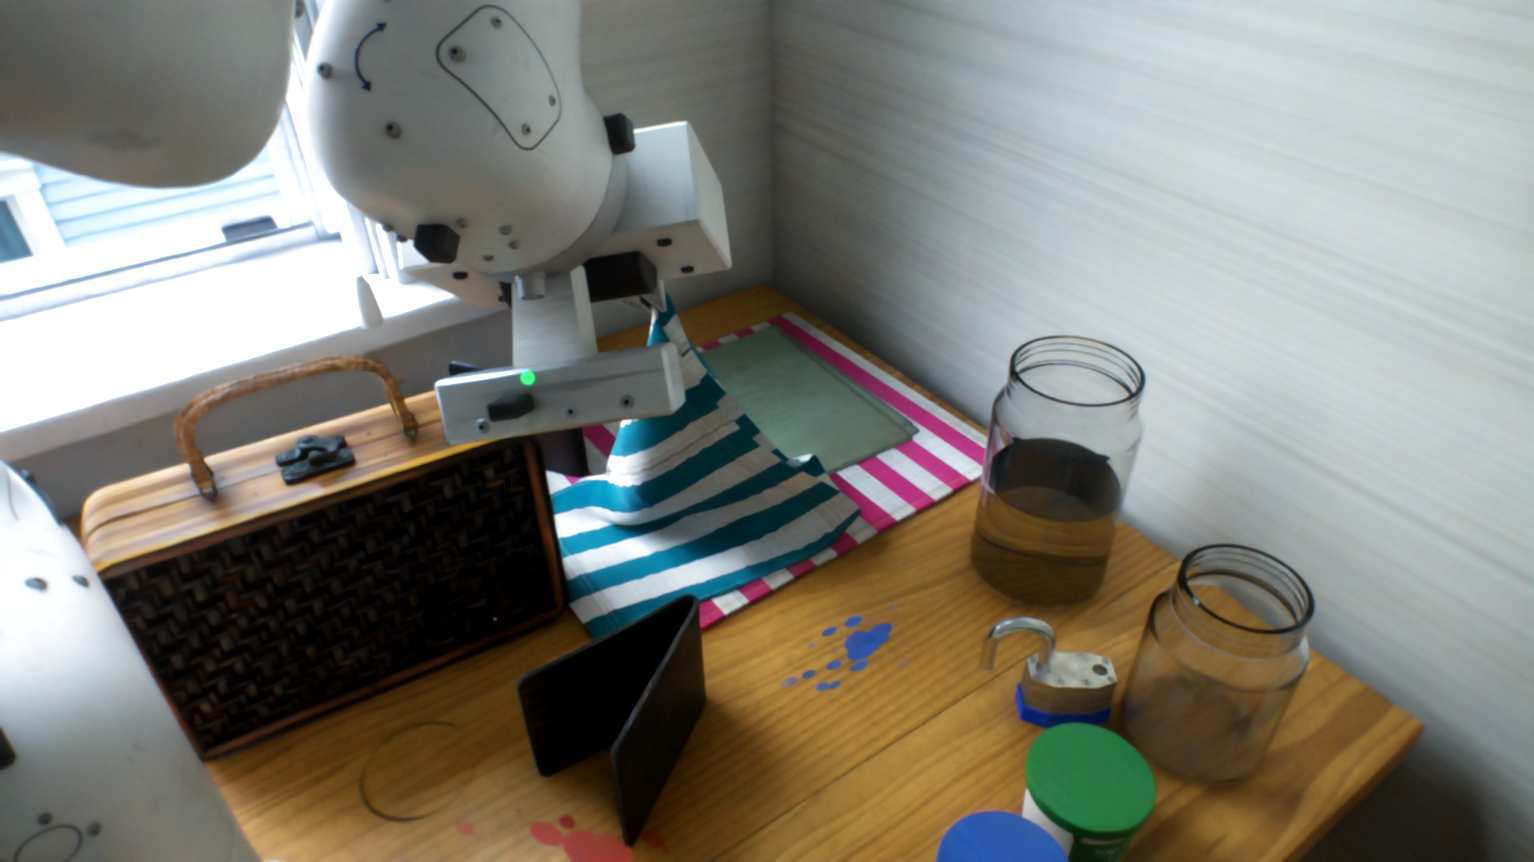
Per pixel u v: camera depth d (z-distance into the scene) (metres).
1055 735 0.524
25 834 0.261
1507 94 0.466
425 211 0.279
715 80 0.928
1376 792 0.664
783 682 0.615
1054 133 0.697
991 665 0.569
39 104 0.203
